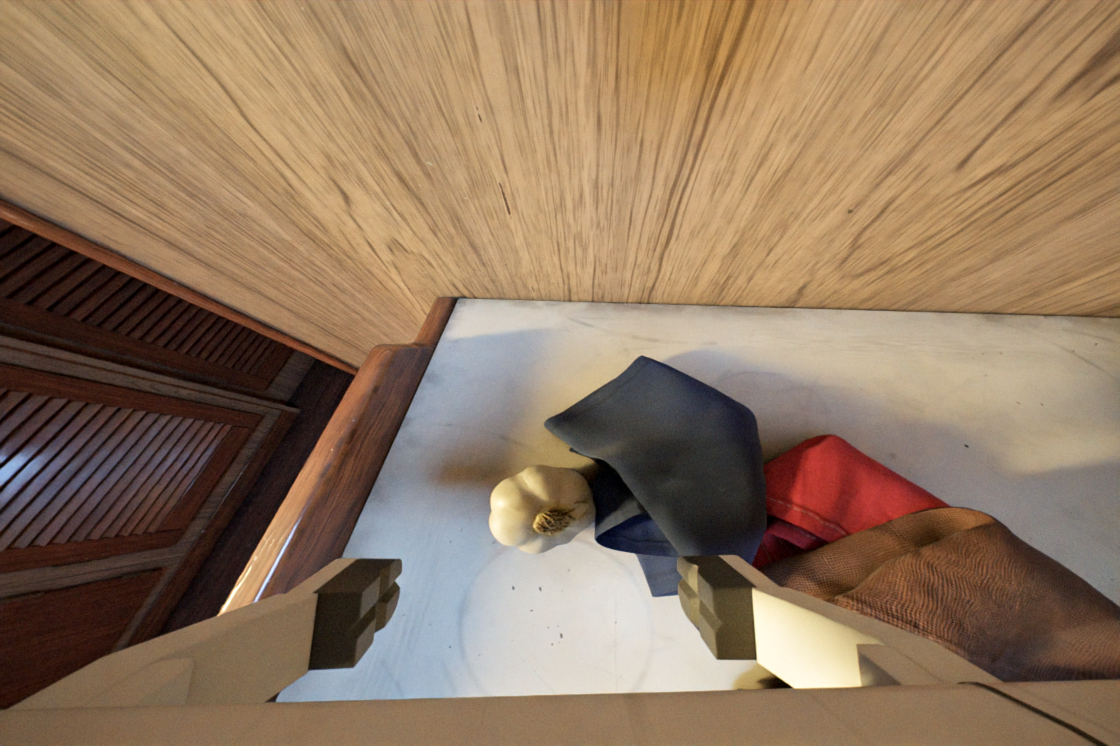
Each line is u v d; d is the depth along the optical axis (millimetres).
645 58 94
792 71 93
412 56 100
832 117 103
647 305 215
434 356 211
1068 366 166
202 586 906
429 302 252
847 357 181
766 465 150
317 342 377
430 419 187
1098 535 130
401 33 95
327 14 93
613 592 136
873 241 149
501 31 92
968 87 92
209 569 928
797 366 181
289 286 252
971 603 92
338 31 96
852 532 121
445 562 148
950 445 152
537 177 136
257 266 229
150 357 818
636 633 128
